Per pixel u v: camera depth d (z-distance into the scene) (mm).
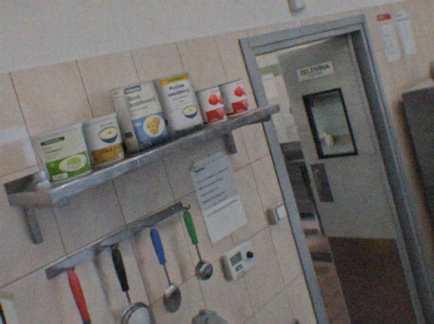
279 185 1997
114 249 1353
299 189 5275
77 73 1429
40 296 1259
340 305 3725
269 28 2116
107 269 1404
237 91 1637
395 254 2842
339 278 3165
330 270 4368
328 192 3058
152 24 1662
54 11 1411
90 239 1380
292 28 2217
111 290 1403
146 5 1656
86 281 1353
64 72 1400
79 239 1357
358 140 2825
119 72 1534
